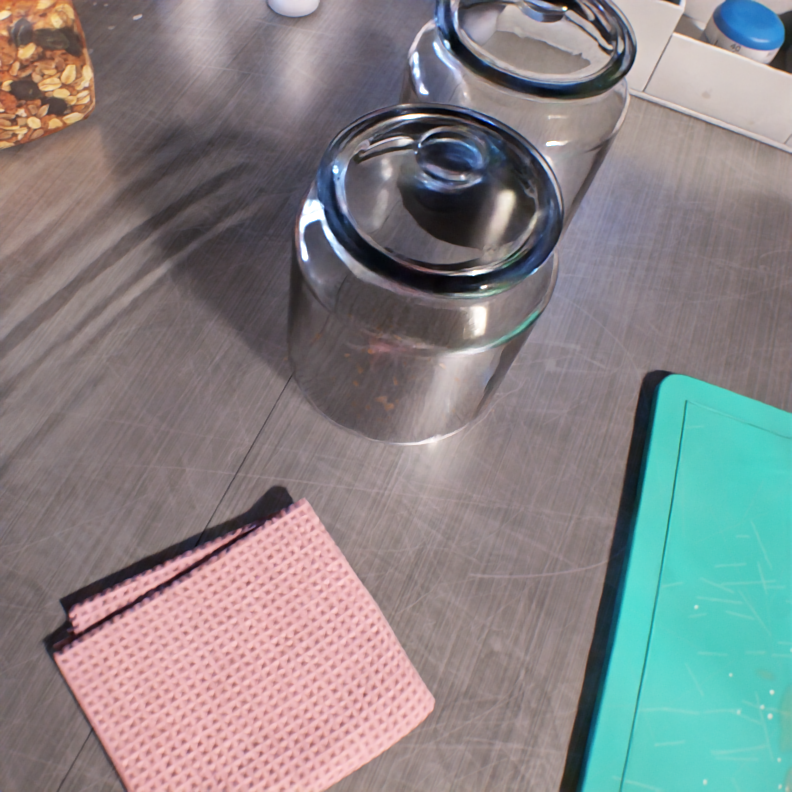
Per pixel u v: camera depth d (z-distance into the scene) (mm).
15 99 533
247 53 635
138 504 446
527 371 499
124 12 656
